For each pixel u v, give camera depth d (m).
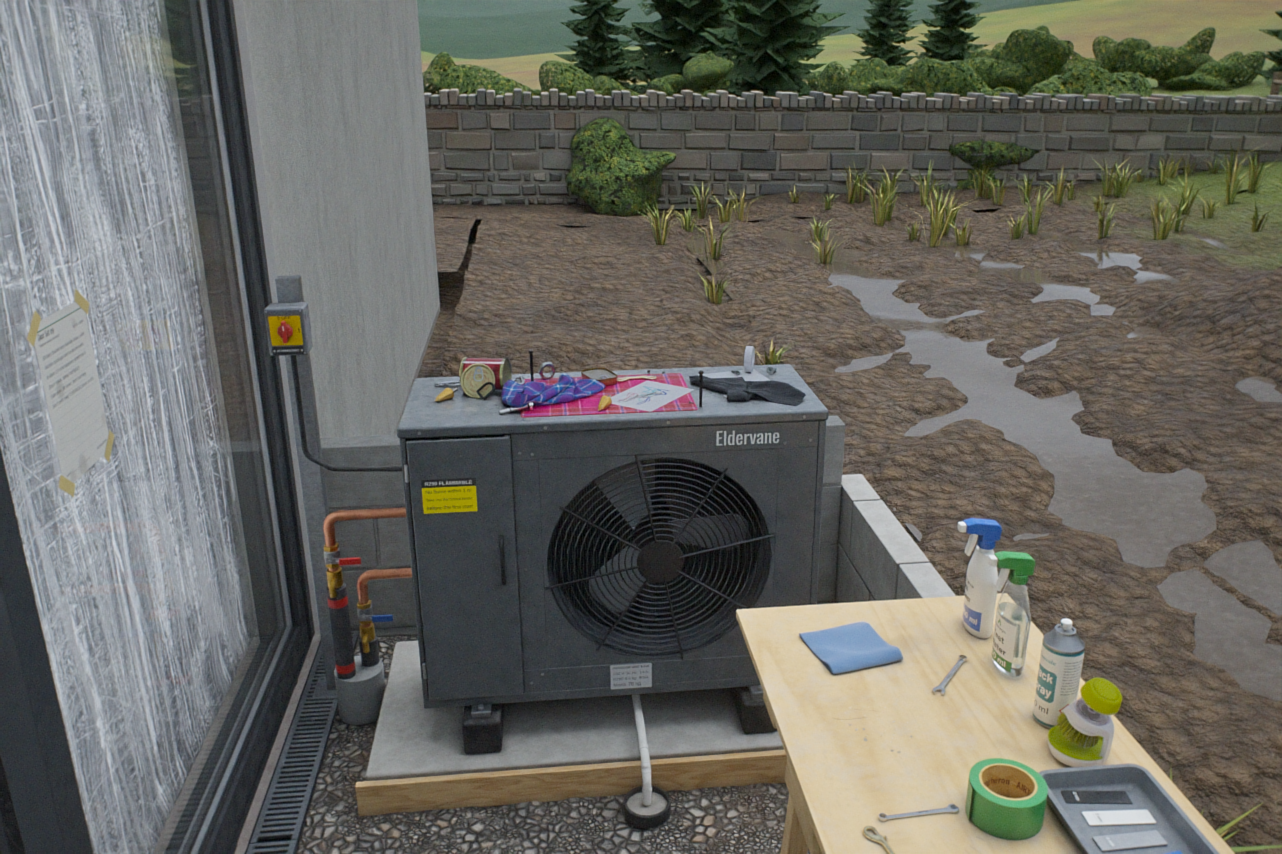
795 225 12.683
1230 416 6.004
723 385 2.730
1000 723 1.778
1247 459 5.486
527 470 2.560
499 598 2.654
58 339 1.804
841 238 11.919
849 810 1.577
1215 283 8.096
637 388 2.755
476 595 2.644
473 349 7.457
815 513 2.687
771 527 2.687
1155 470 5.520
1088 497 5.359
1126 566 4.615
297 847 2.585
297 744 2.962
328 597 2.924
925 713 1.805
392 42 5.953
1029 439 6.077
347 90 4.437
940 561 4.662
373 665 3.069
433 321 7.564
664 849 2.573
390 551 3.462
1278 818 3.095
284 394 3.244
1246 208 12.960
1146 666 3.828
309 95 3.676
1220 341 7.156
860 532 3.377
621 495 2.788
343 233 4.210
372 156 5.045
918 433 6.196
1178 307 7.966
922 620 2.098
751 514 3.081
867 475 5.569
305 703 3.148
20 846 1.714
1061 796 1.598
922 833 1.530
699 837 2.614
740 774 2.783
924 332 8.262
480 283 9.732
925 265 10.399
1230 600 4.355
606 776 2.738
